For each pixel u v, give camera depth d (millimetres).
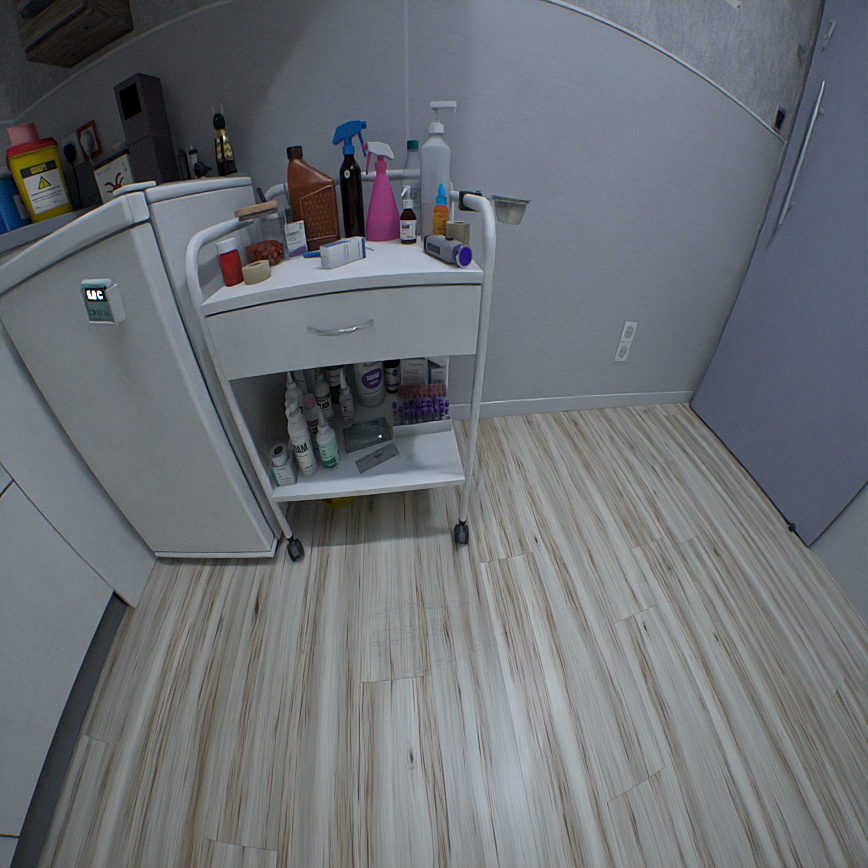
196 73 492
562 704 571
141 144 460
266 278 476
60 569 421
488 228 438
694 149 717
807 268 658
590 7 516
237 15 447
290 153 515
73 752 361
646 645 633
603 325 1110
